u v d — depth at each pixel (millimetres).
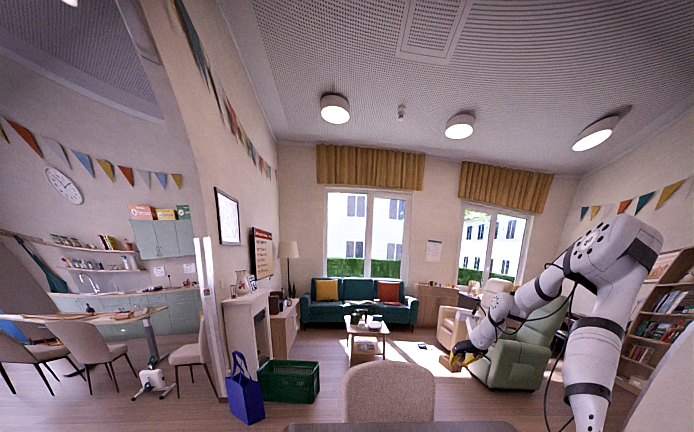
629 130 3616
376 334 3370
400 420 1401
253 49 2584
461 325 3875
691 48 2877
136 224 4082
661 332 3345
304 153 4064
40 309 4646
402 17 2253
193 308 4788
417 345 4577
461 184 4459
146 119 3729
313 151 4061
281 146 3978
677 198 3434
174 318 4824
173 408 2599
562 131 3443
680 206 3399
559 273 476
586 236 415
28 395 2735
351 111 3163
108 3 2663
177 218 4193
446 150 3997
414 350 4336
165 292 4526
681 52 2877
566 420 2749
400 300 5352
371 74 2652
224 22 2378
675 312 3199
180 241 4319
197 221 1840
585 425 381
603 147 3848
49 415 2390
